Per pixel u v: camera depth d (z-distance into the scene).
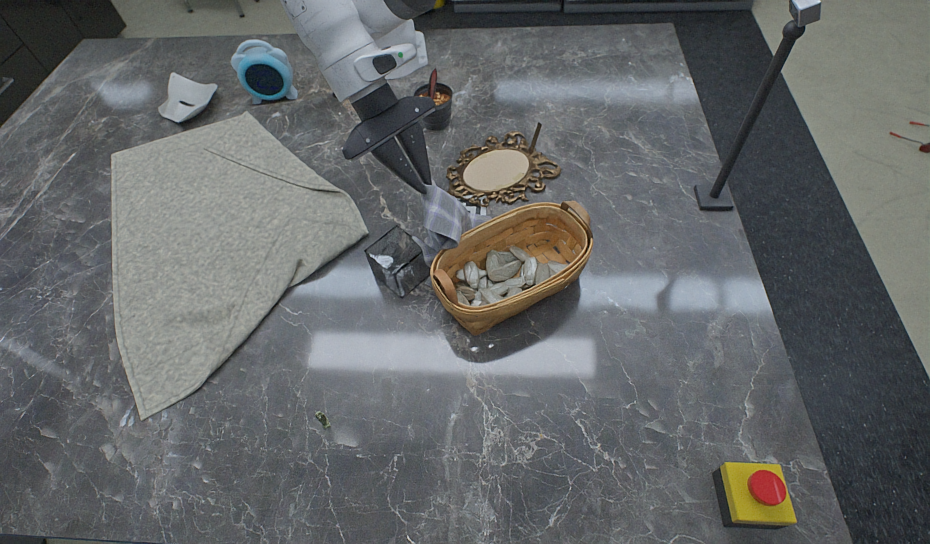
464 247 0.853
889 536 1.240
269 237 0.986
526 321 0.845
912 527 1.249
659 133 1.104
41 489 0.729
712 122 2.189
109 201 1.080
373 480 0.709
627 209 0.979
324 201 1.036
